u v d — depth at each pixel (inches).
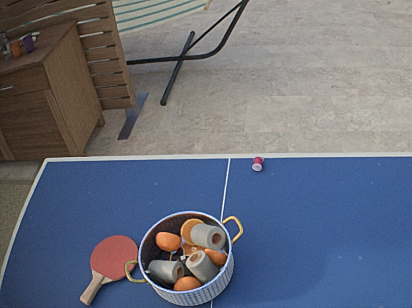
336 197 45.13
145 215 43.36
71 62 81.16
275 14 151.89
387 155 49.95
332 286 37.10
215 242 36.60
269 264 38.97
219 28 143.68
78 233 41.23
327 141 96.53
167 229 39.17
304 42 133.61
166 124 102.29
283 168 48.51
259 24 145.09
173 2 105.82
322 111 105.11
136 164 49.31
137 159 49.96
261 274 38.15
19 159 87.79
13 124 79.15
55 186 46.52
